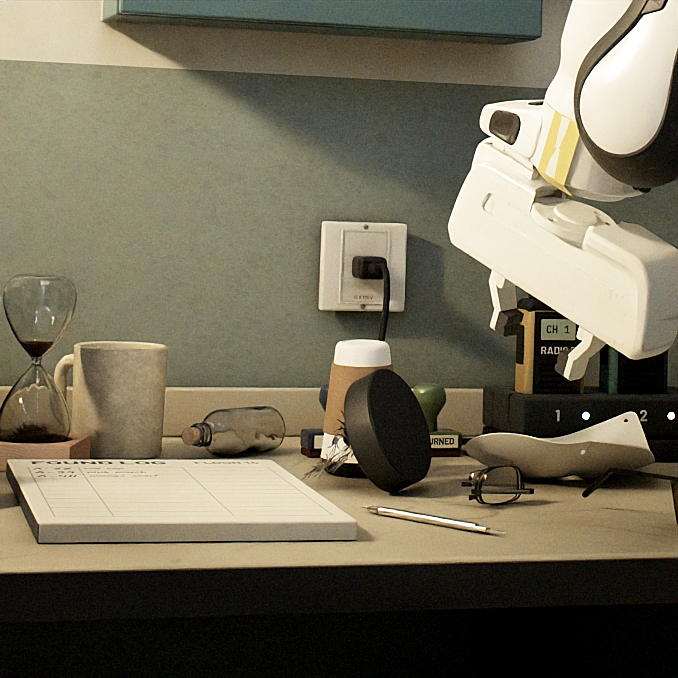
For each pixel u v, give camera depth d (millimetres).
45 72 1836
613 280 1399
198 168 1873
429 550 1304
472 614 1881
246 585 1231
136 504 1361
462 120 1956
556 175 1396
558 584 1292
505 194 1466
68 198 1835
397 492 1549
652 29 1249
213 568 1226
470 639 1879
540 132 1411
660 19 1247
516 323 1493
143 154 1859
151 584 1214
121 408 1667
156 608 1214
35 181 1827
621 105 1251
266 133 1895
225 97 1886
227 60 1889
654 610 1582
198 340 1863
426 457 1567
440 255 1940
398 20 1834
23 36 1832
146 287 1851
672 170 1255
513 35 1868
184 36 1878
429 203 1940
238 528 1309
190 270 1865
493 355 1949
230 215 1880
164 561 1234
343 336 1905
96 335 1834
